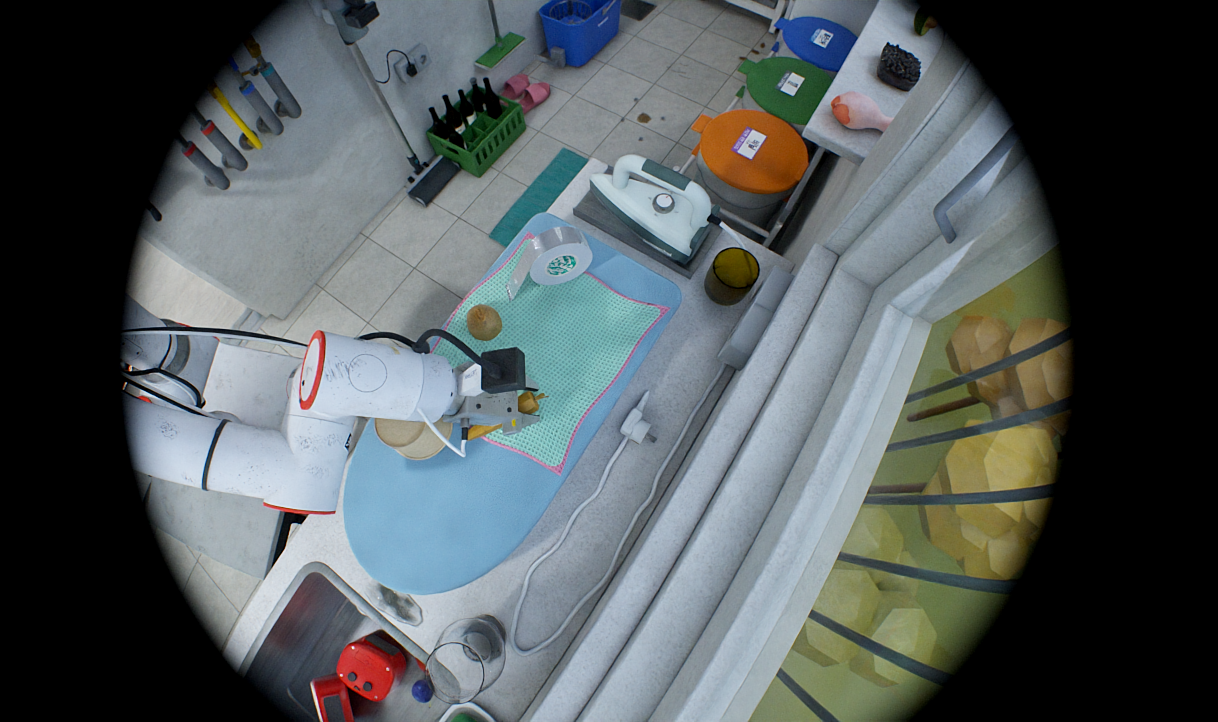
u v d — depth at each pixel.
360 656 0.698
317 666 0.742
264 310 1.642
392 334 0.457
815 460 0.413
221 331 0.515
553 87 2.051
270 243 1.435
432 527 0.557
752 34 2.189
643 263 0.763
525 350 0.634
